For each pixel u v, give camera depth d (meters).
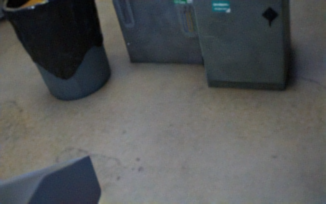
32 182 0.083
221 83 2.034
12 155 1.997
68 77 2.162
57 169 0.089
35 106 2.351
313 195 1.363
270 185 1.457
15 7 2.157
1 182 0.117
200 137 1.780
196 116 1.910
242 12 1.681
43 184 0.082
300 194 1.383
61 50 2.035
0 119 2.329
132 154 1.793
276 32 1.681
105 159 1.807
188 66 2.305
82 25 2.042
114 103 2.170
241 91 1.987
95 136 1.967
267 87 1.934
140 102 2.119
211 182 1.545
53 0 1.842
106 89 2.311
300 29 2.365
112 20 3.177
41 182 0.081
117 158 1.794
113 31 2.985
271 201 1.394
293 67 2.050
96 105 2.197
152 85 2.228
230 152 1.656
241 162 1.593
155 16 2.180
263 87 1.944
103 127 2.013
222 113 1.881
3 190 0.089
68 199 0.089
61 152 1.924
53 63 2.083
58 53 2.048
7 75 2.826
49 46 2.005
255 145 1.653
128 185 1.639
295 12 2.570
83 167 0.101
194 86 2.123
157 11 2.151
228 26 1.759
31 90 2.533
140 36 2.322
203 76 2.182
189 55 2.282
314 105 1.763
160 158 1.729
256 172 1.529
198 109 1.951
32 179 0.085
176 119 1.927
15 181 0.095
